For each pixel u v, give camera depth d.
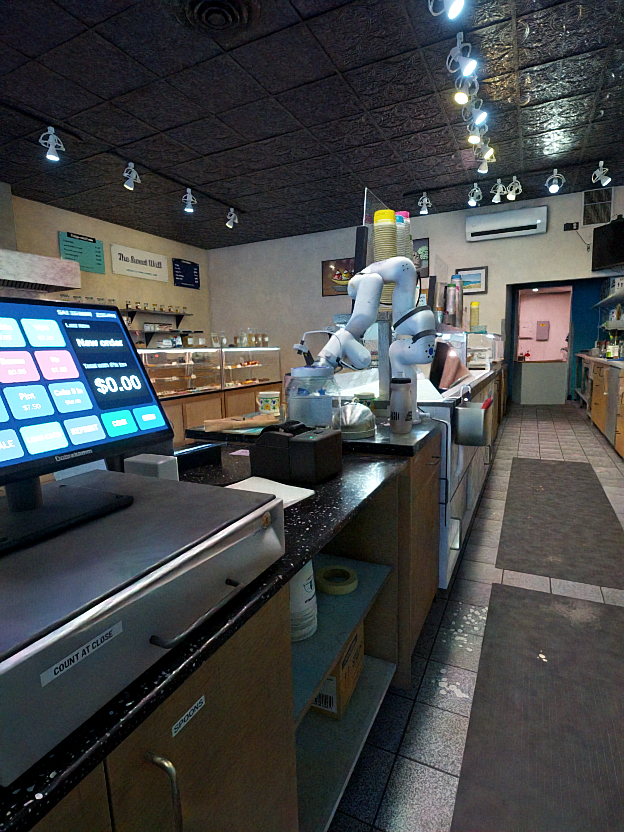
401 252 2.011
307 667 0.906
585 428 5.633
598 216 5.927
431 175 5.329
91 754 0.350
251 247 8.403
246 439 1.529
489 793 1.060
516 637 1.637
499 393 5.462
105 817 0.378
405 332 1.588
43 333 0.571
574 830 0.968
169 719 0.446
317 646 0.970
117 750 0.388
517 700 1.342
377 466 1.186
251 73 3.259
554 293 13.993
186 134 4.154
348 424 1.378
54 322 0.592
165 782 0.443
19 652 0.321
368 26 2.810
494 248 6.557
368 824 1.004
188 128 4.046
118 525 0.553
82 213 6.331
